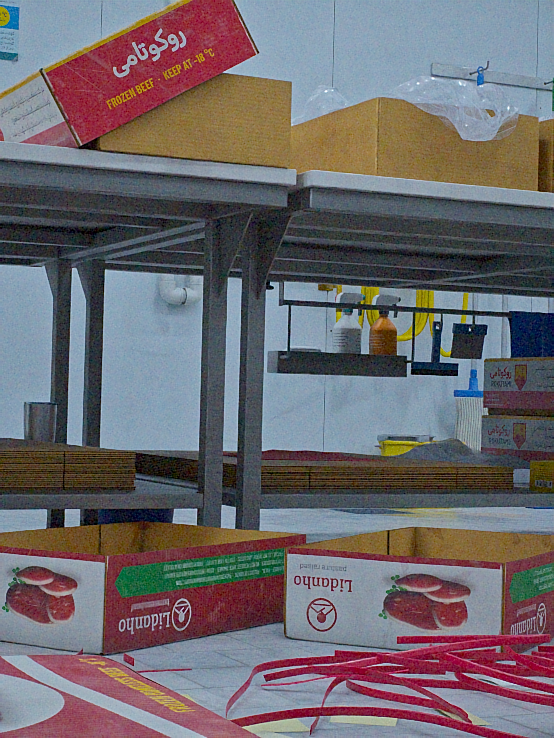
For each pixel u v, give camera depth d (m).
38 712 1.179
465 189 3.041
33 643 2.528
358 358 4.866
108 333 5.871
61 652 2.478
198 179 2.841
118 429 5.885
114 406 5.879
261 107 2.869
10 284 5.713
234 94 2.845
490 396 4.623
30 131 2.881
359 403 6.322
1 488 3.084
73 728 1.126
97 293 4.138
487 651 2.465
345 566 2.630
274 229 3.108
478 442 6.440
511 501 3.438
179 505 3.122
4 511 5.434
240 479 3.178
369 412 6.341
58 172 2.729
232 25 2.832
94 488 3.173
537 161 3.172
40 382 5.758
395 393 6.393
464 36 6.547
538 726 1.999
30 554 2.538
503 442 4.538
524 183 3.159
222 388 3.161
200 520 3.157
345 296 4.881
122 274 5.897
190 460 3.631
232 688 2.207
